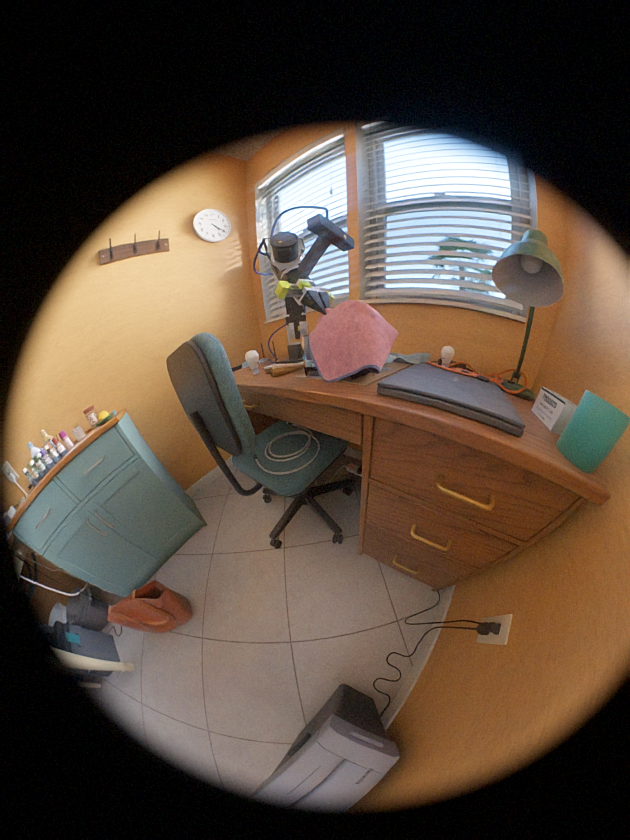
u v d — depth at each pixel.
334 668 0.403
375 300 0.561
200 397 0.262
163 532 0.596
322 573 0.706
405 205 0.240
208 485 1.113
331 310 0.258
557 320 0.233
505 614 0.227
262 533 0.850
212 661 0.342
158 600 0.316
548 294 0.121
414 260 0.407
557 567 0.164
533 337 0.340
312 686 0.343
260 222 0.395
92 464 0.252
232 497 1.033
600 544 0.094
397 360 0.528
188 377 0.241
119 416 0.334
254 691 0.291
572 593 0.106
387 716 0.231
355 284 0.556
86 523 0.230
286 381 0.367
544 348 0.335
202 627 0.444
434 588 0.600
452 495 0.239
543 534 0.197
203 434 0.350
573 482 0.123
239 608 0.549
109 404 0.384
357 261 0.470
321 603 0.604
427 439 0.247
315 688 0.337
